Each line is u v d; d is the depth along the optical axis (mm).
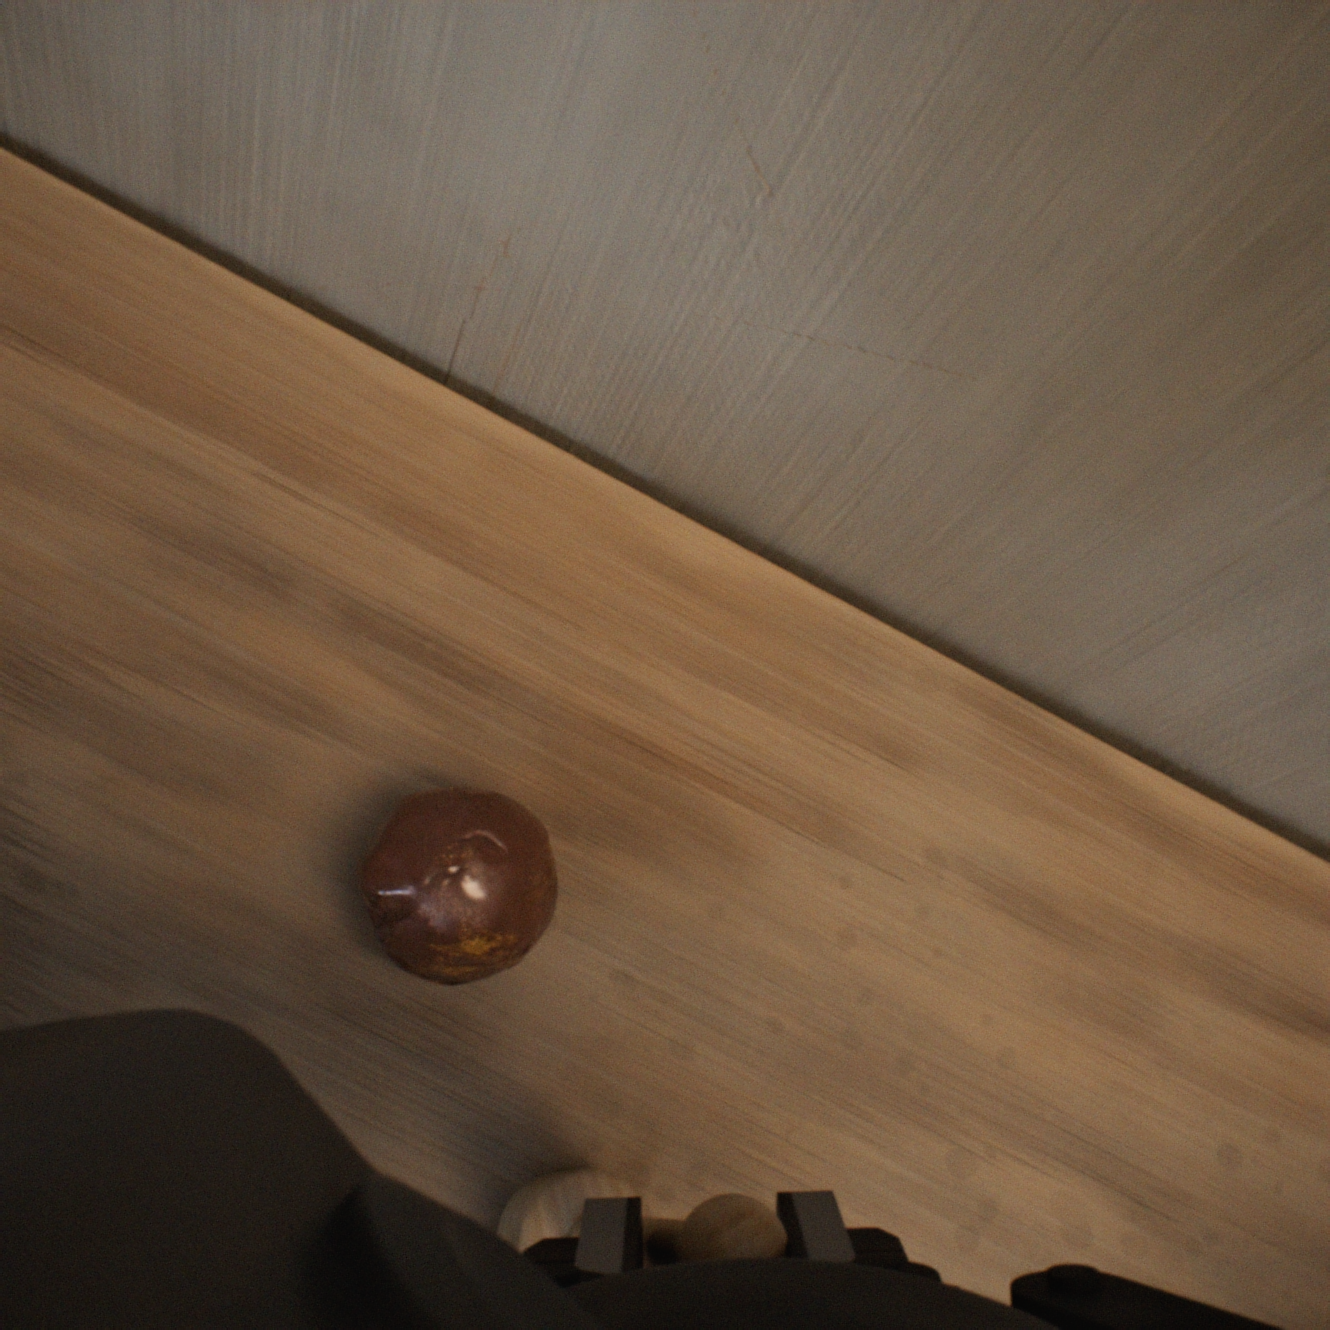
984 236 251
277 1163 54
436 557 340
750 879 338
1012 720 357
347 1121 313
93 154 338
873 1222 327
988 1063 339
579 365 329
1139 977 349
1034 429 286
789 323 289
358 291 341
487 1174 315
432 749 331
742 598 351
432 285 327
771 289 283
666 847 336
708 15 237
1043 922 348
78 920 311
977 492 309
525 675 338
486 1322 50
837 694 350
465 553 341
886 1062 335
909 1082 335
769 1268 109
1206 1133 345
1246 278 236
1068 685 356
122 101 318
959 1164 333
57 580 324
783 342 295
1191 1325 179
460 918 295
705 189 269
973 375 280
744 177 262
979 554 327
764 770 343
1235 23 202
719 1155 325
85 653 322
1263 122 212
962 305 266
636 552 349
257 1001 314
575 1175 293
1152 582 310
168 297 341
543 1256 228
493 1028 322
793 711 348
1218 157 220
